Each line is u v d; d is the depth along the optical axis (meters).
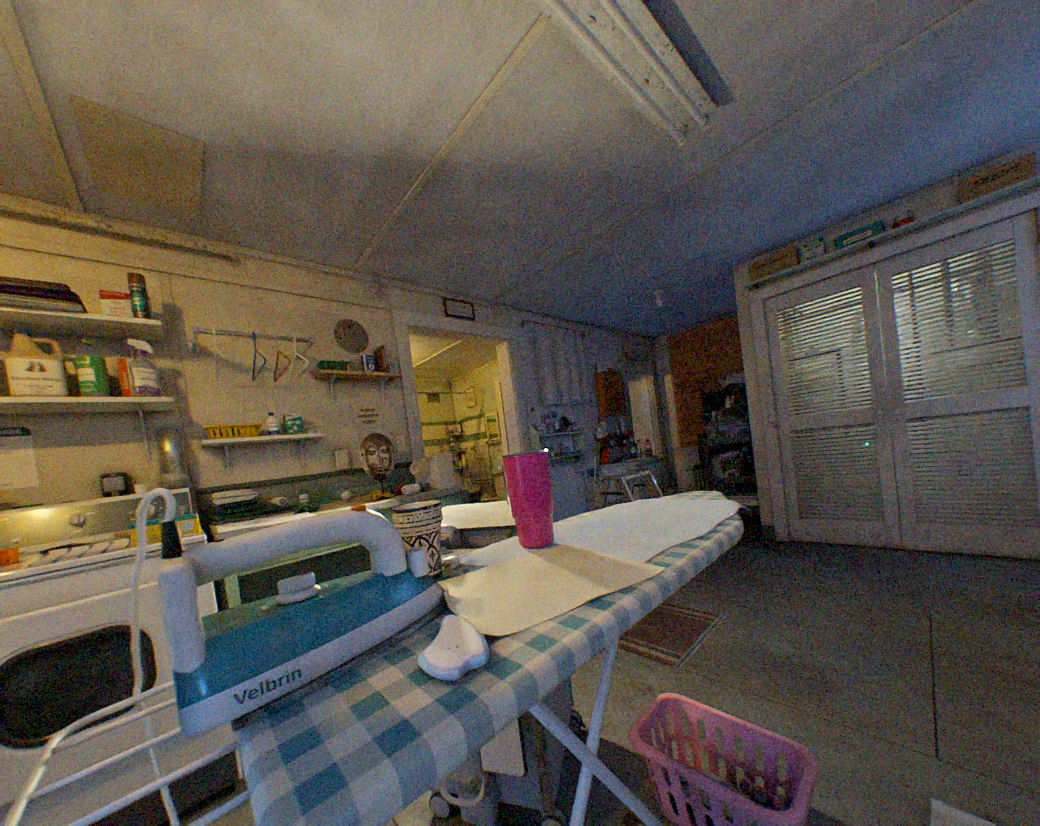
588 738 0.693
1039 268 2.079
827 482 2.992
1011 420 2.214
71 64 1.095
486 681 0.303
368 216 1.923
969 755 1.081
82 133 1.295
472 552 0.713
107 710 0.370
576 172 1.804
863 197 2.352
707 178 1.975
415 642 0.385
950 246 2.301
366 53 1.169
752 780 1.008
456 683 0.306
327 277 2.343
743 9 1.185
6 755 0.967
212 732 1.266
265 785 0.229
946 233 2.292
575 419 3.930
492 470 5.613
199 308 1.911
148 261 1.784
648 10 1.115
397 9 1.066
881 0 1.212
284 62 1.164
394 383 2.596
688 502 0.913
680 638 1.871
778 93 1.511
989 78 1.573
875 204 2.454
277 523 1.495
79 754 1.048
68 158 1.388
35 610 1.031
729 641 1.798
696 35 1.245
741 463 3.533
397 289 2.659
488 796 0.980
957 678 1.377
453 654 0.324
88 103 1.201
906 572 2.270
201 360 1.902
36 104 1.183
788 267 2.805
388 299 2.608
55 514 1.441
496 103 1.393
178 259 1.868
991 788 0.984
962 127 1.844
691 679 1.563
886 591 2.075
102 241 1.695
